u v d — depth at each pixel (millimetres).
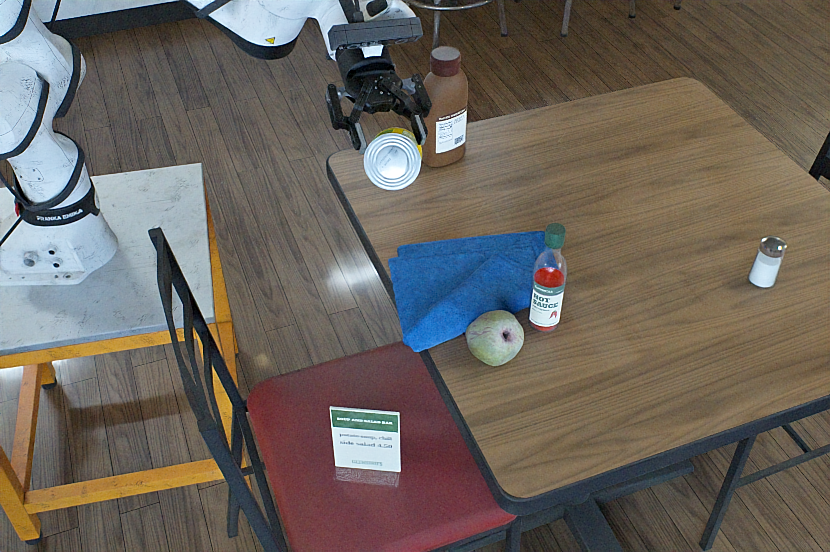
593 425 1138
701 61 3291
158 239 1279
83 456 2006
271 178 2764
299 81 3184
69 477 1965
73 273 1597
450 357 1222
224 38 3413
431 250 1373
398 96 1241
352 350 2241
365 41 1189
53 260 1582
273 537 1217
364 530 1362
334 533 1357
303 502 1400
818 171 1821
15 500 1738
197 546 1843
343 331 2289
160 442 2034
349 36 1180
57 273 1597
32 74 1391
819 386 1185
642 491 1941
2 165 2812
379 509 1385
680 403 1164
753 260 1368
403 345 1646
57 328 1511
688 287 1324
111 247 1642
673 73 3228
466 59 3300
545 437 1124
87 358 2220
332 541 1349
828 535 1863
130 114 3027
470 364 1213
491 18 3535
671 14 3562
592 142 1598
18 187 1532
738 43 3390
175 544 1846
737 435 1147
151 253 1651
